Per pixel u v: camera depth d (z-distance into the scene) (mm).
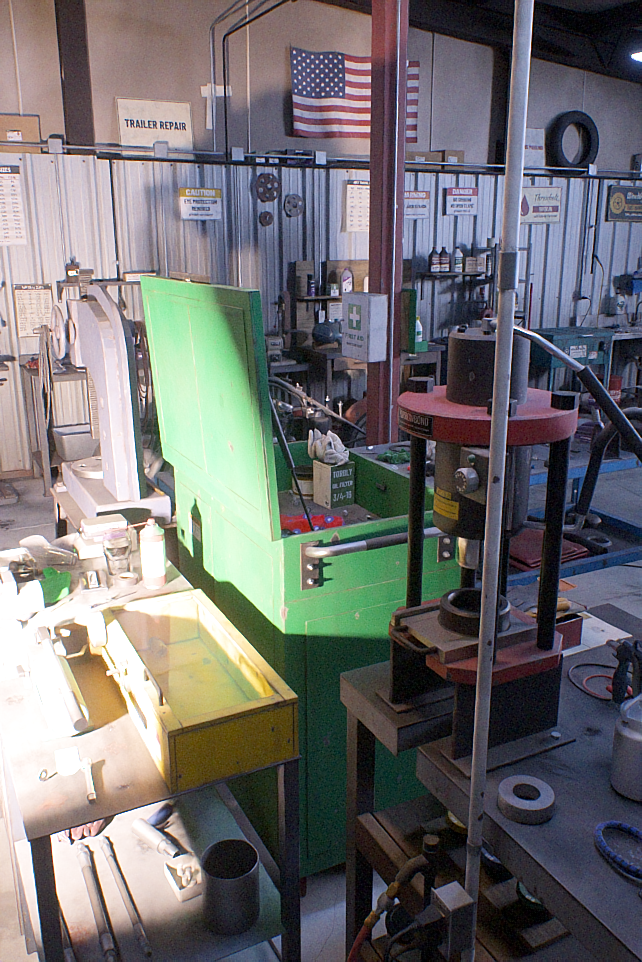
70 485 3108
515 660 1522
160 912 1905
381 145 4386
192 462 2401
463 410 1419
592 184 8579
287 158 7099
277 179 7004
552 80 8212
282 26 6882
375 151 4445
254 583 2174
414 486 1632
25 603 2133
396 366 4756
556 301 8752
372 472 2642
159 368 2524
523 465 1486
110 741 1795
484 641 1311
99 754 1750
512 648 1566
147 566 2305
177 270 6852
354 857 1964
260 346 1815
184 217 6735
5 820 2325
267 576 2083
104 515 2716
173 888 1960
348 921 2046
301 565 2007
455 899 1430
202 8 6569
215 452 2194
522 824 1392
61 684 1759
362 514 2659
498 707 1566
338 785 2242
